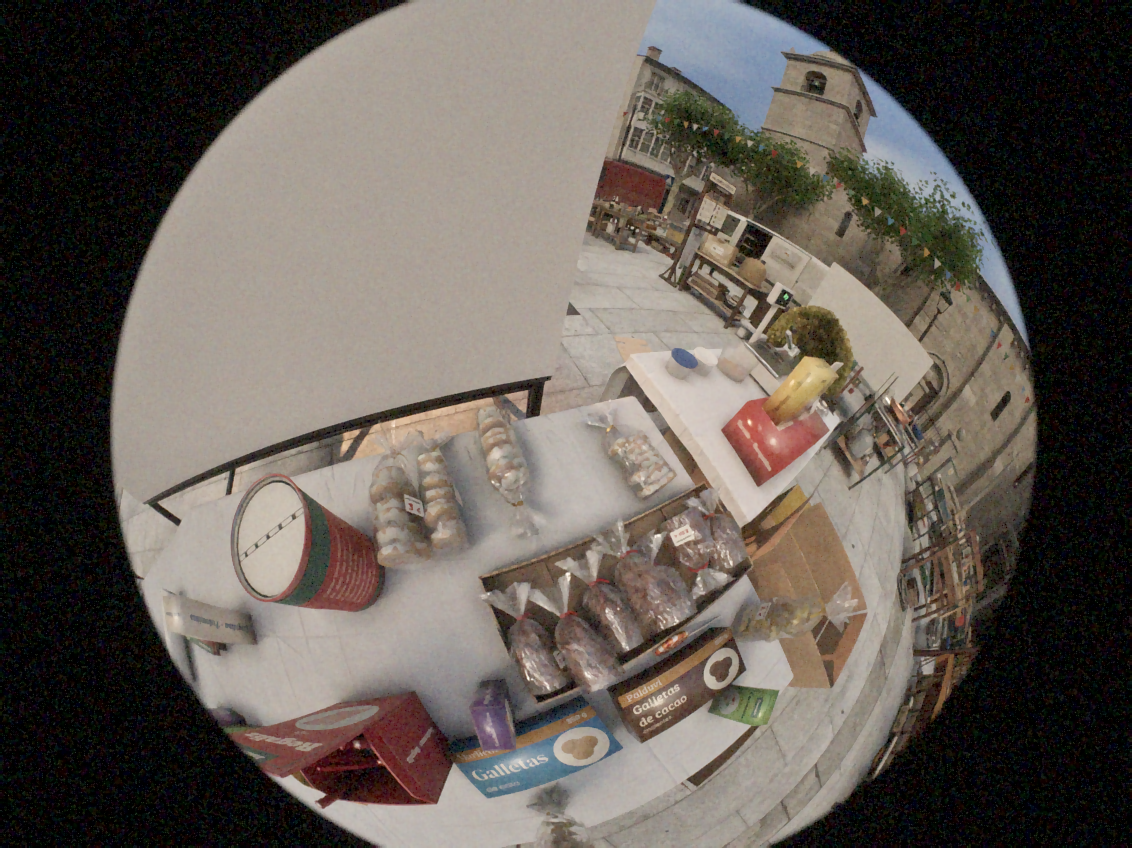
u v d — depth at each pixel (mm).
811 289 3728
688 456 876
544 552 385
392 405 455
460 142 166
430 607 292
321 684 137
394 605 276
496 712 155
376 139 109
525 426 522
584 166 251
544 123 178
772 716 559
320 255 186
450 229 265
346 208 162
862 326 1836
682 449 898
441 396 503
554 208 298
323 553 169
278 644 136
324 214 148
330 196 134
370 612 255
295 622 183
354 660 195
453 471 432
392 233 227
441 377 466
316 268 195
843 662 230
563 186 271
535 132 187
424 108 103
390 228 220
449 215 247
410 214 219
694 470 859
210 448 192
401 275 282
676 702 219
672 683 240
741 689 219
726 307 3080
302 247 159
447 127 141
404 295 308
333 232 175
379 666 207
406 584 301
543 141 202
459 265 315
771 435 545
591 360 1941
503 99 130
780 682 253
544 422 537
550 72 105
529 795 110
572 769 140
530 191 263
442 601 303
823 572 487
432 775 74
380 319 315
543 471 471
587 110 170
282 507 155
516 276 372
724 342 2788
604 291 2845
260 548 119
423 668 230
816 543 521
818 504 516
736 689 227
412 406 491
